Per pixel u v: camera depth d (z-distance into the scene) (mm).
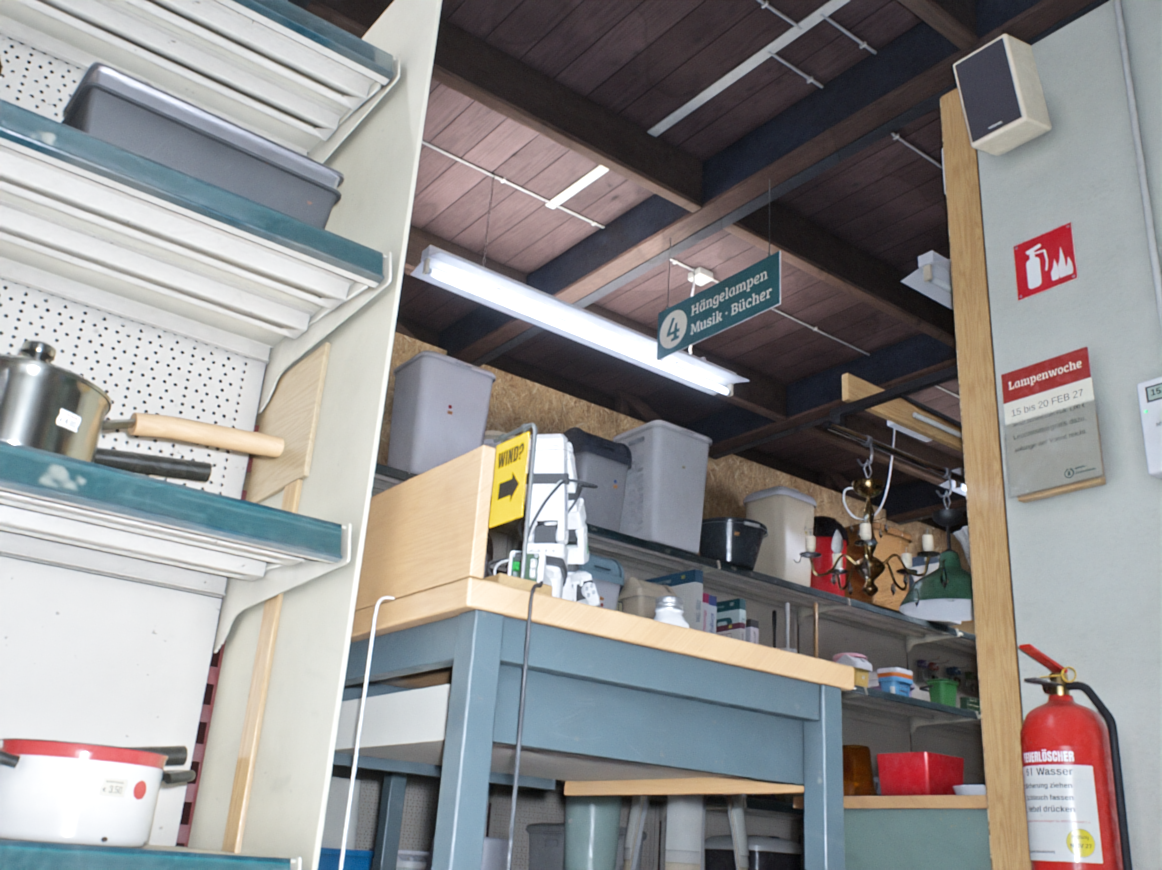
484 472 1129
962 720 6461
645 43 3535
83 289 1482
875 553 6325
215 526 1123
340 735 1485
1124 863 1946
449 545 1137
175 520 1100
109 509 1070
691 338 3930
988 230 2715
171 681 1426
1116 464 2280
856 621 6649
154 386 1513
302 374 1508
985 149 2675
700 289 4998
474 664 1066
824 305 5061
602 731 1181
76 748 1037
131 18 1498
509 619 1111
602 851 3981
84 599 1388
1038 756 2049
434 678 1530
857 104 3501
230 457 1553
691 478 5546
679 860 4030
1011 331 2579
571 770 1556
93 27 1487
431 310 5362
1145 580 2165
